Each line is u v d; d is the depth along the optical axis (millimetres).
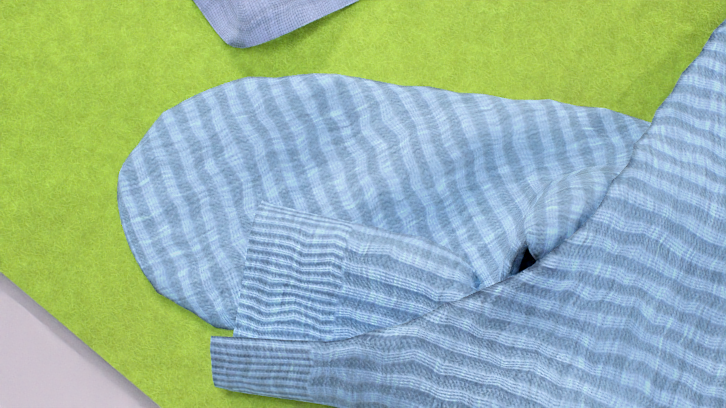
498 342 384
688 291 401
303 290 406
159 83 428
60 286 417
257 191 418
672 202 393
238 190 418
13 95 428
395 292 400
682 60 429
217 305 412
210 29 431
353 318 404
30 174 424
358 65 429
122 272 418
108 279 418
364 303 403
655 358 398
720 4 432
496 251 408
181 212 417
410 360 386
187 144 420
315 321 407
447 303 385
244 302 408
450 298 394
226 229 416
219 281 413
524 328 385
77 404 414
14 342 418
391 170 414
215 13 431
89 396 415
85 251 419
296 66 429
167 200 418
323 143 419
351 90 422
